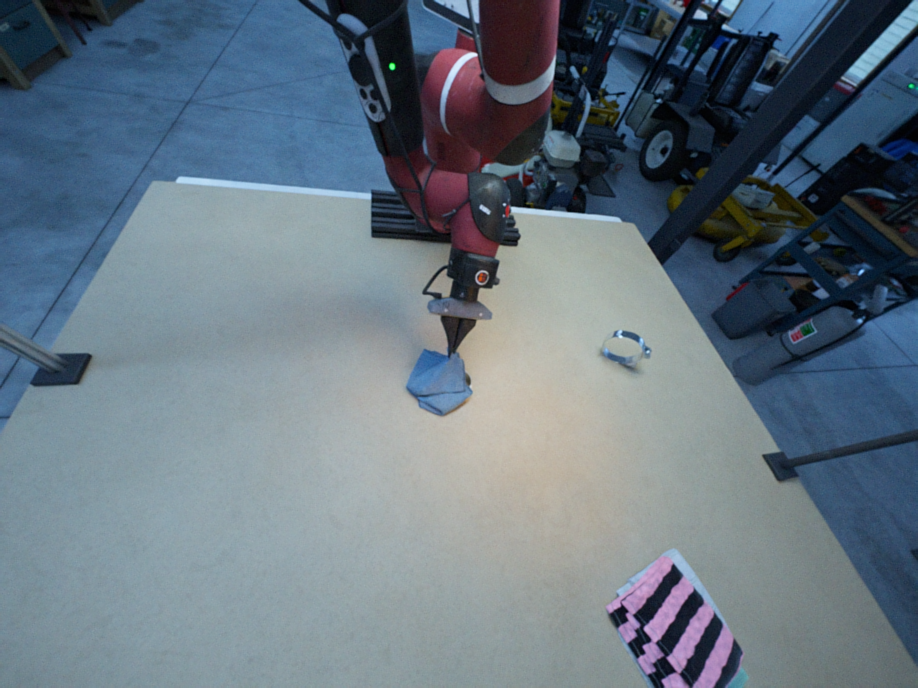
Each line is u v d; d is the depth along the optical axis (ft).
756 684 1.671
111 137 7.061
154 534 1.510
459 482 1.918
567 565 1.796
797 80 3.888
